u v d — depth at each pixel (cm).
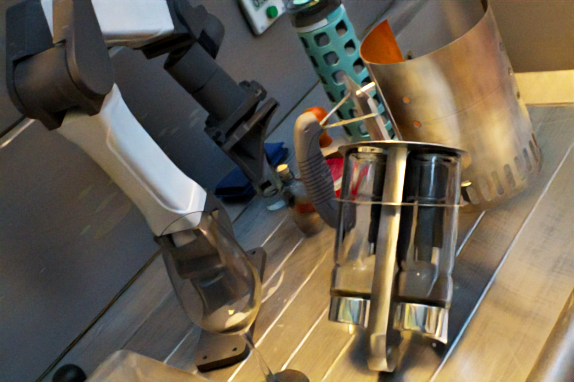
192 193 94.3
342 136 126.7
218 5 129.4
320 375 85.8
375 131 98.7
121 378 84.0
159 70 121.5
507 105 91.1
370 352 78.2
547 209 90.9
